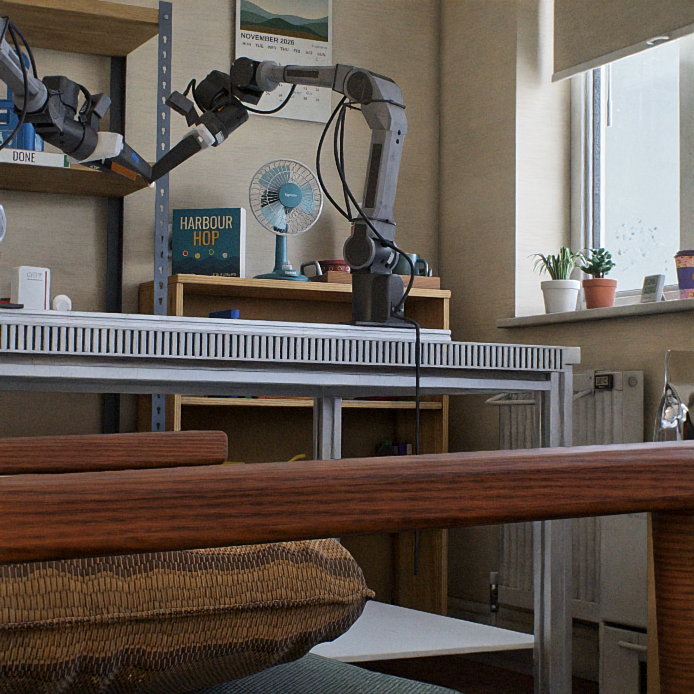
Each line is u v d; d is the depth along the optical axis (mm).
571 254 3948
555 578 2610
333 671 1045
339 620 945
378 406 3954
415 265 4071
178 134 4046
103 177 3606
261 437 4094
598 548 3497
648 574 2717
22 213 3838
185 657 870
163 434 1365
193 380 2291
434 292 4036
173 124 4041
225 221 3857
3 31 2196
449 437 4310
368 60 4329
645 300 3533
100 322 2223
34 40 3782
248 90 2719
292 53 4200
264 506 613
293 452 4137
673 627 775
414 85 4397
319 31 4243
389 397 4158
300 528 622
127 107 3982
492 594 3933
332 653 2477
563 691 2609
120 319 2242
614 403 3460
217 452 1388
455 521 665
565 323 3812
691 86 3676
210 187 4082
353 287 2504
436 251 4406
